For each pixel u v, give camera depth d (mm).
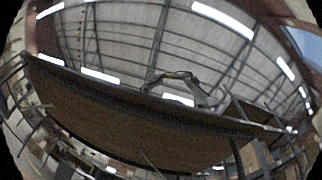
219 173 10152
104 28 4940
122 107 278
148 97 286
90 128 472
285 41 2375
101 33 5216
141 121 346
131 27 4811
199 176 2958
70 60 7028
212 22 3868
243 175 180
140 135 401
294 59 2713
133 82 8163
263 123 1318
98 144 600
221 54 4978
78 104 367
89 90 287
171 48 5434
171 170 674
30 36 2132
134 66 6897
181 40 4994
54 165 971
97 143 593
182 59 5819
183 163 545
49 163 791
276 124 1309
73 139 2652
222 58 5135
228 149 409
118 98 302
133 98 293
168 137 380
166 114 304
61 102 404
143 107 302
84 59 5009
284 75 3737
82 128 508
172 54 5688
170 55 5781
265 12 1868
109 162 2682
